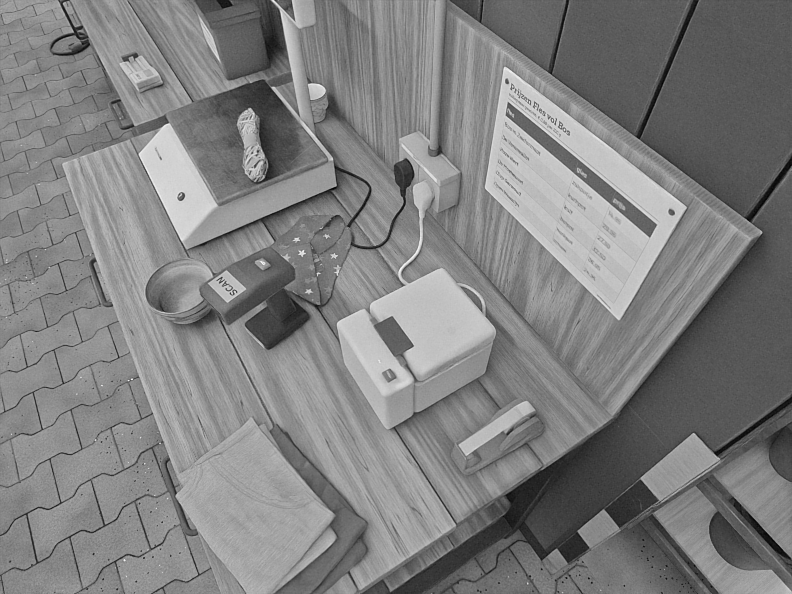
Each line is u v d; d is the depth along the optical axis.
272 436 0.824
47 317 2.053
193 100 1.333
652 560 1.538
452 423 0.842
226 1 1.391
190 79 1.386
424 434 0.832
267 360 0.911
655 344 0.679
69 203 2.406
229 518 0.738
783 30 0.419
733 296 0.573
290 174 1.025
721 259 0.537
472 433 0.832
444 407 0.857
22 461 1.731
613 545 1.564
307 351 0.919
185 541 1.587
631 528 1.589
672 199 0.552
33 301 2.098
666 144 0.562
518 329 0.938
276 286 0.822
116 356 1.951
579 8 0.581
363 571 0.723
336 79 1.213
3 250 2.252
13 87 2.935
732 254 0.523
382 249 1.047
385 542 0.744
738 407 0.636
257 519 0.738
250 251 1.049
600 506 1.067
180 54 1.455
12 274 2.177
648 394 0.776
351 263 1.028
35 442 1.768
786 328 0.534
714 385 0.655
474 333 0.774
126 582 1.525
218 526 0.729
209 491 0.766
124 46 1.484
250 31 1.311
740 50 0.455
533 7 0.639
